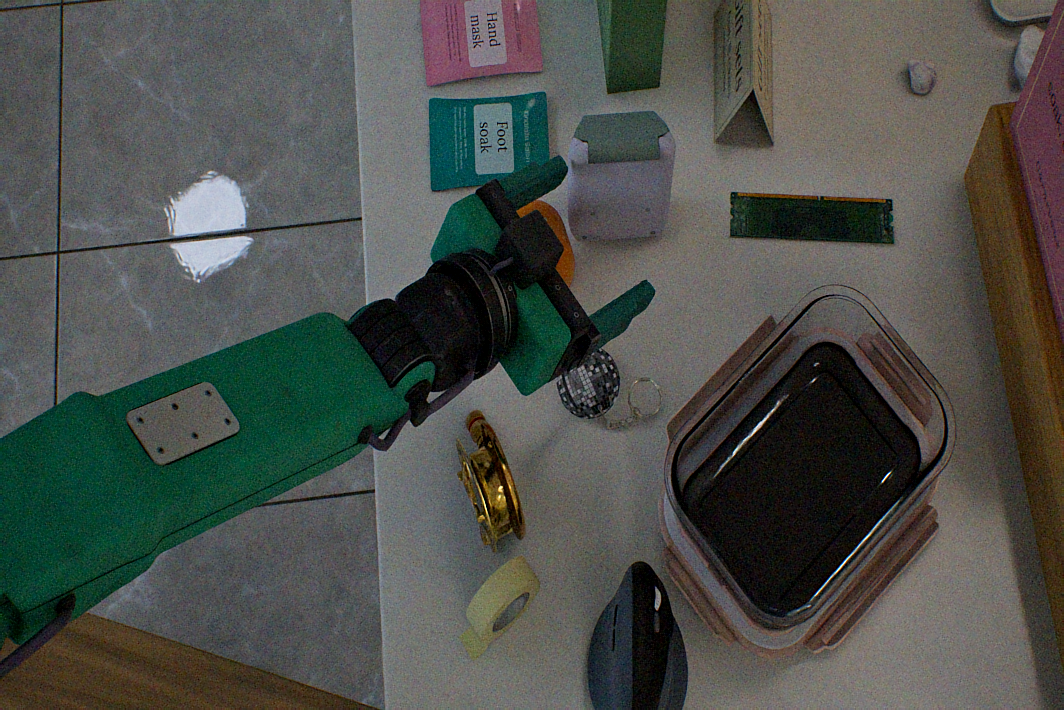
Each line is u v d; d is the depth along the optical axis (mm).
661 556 1259
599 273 1337
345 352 1034
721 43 1390
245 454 938
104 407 905
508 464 1207
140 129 2250
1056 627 1231
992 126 1279
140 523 874
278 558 2049
